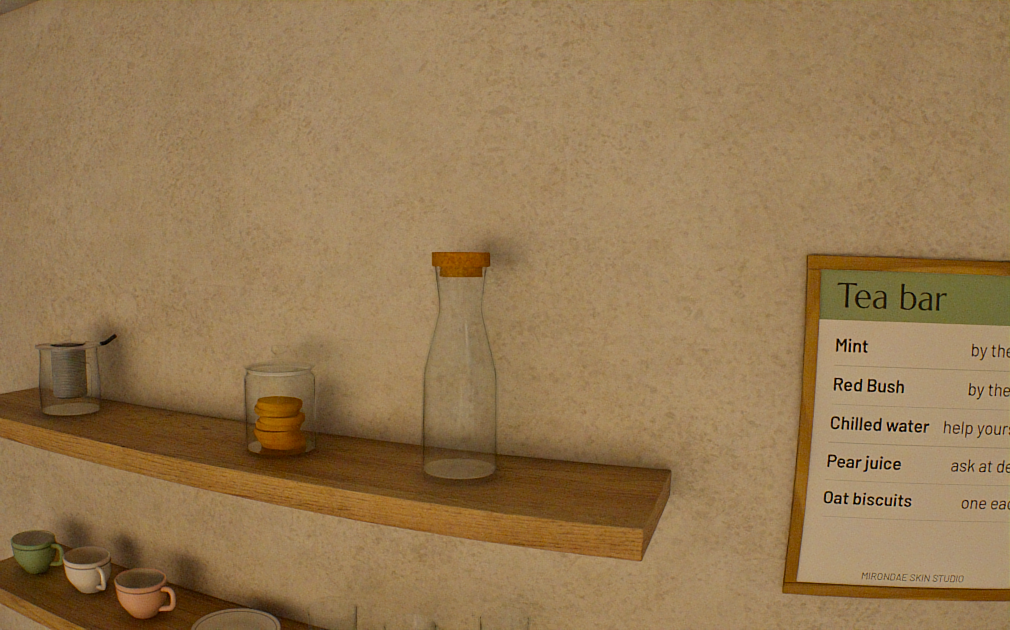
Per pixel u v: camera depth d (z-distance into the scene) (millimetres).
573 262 952
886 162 810
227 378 1154
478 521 776
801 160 846
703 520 911
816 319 835
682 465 917
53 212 1292
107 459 970
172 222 1179
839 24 817
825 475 842
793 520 854
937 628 807
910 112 796
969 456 778
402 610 1070
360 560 1089
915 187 800
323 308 1083
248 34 1108
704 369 902
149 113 1189
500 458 977
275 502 867
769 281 869
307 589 1128
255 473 876
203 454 945
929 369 793
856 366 824
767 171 862
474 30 979
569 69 938
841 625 852
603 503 796
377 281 1050
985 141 765
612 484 863
